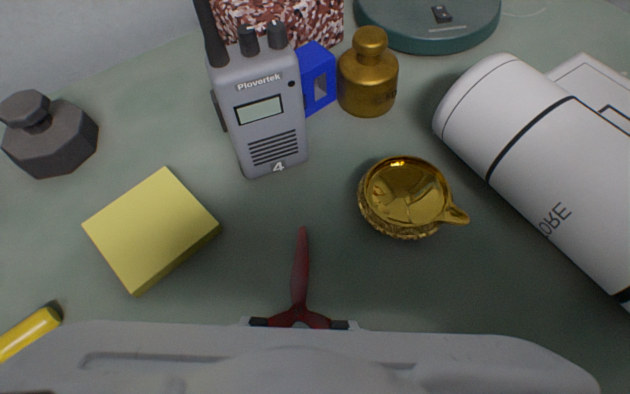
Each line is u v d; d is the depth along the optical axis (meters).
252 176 0.325
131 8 0.429
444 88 0.377
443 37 0.383
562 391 0.112
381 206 0.293
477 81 0.284
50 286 0.291
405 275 0.283
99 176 0.342
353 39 0.319
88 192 0.333
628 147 0.243
